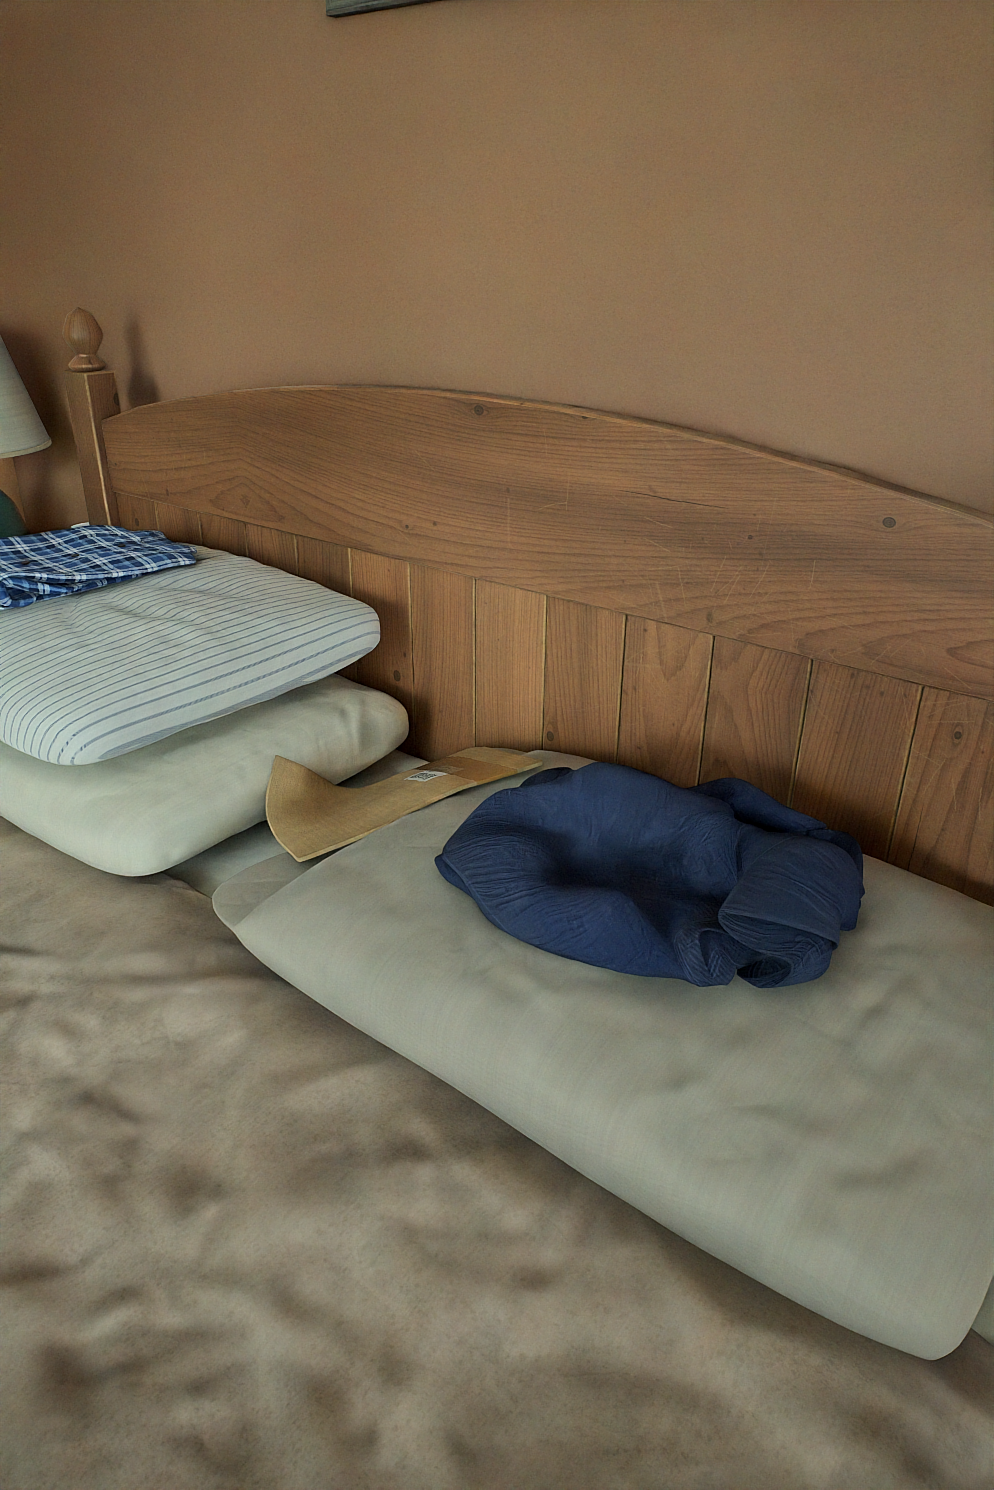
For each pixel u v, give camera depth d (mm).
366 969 810
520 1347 593
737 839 825
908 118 889
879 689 957
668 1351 581
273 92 1307
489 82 1119
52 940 944
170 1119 753
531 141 1113
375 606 1343
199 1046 817
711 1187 632
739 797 908
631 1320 599
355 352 1374
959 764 935
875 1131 648
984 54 841
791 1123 651
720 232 1022
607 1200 687
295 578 1290
